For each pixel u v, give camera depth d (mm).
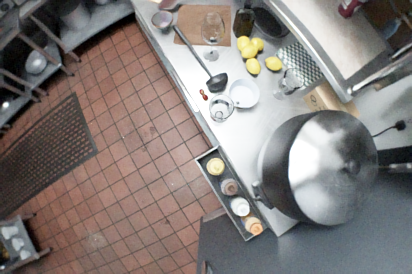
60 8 1298
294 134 459
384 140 626
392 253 265
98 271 1392
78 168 1567
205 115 745
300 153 430
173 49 794
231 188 641
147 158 1598
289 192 434
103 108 1669
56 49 1482
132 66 1745
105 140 1618
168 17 786
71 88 1703
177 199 1543
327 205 399
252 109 751
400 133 531
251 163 715
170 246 1468
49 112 1645
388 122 573
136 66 1745
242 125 740
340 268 337
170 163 1595
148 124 1649
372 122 658
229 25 819
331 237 483
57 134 1607
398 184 486
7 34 834
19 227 1173
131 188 1551
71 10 1289
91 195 1528
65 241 1431
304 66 766
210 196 1552
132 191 1546
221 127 737
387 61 560
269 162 529
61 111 1650
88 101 1680
